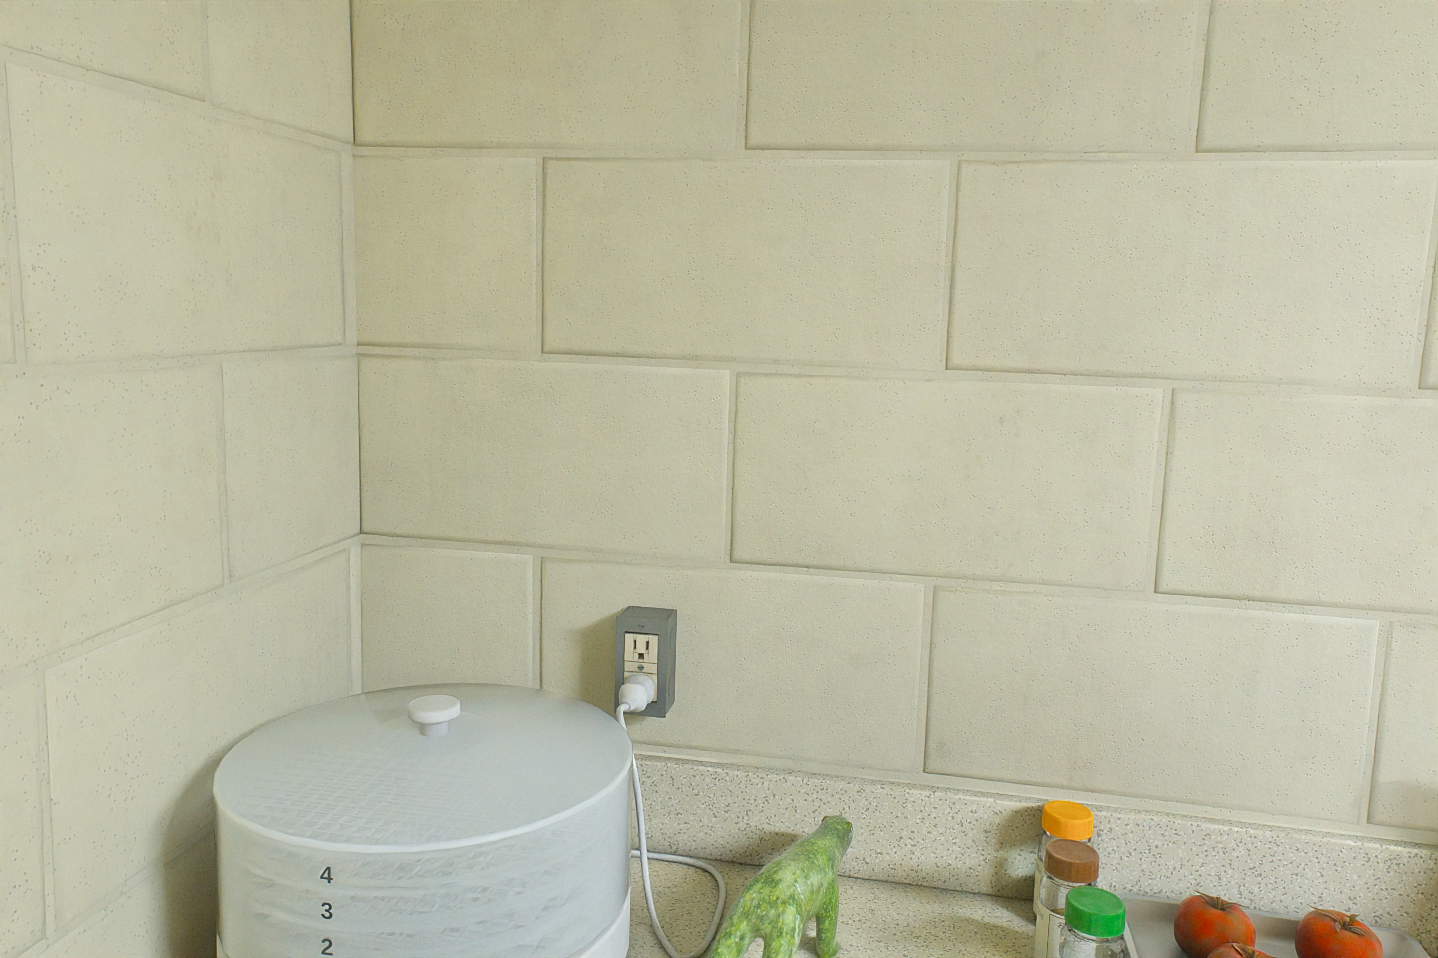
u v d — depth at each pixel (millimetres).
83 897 828
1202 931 980
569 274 1110
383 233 1140
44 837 792
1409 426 989
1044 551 1062
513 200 1110
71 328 782
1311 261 985
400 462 1172
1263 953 931
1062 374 1039
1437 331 974
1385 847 1026
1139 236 1007
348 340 1147
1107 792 1083
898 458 1075
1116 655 1062
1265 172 982
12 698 753
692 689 1147
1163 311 1012
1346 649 1024
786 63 1043
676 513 1124
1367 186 969
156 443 873
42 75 748
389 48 1112
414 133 1120
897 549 1087
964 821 1095
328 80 1083
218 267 934
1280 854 1044
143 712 877
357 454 1176
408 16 1104
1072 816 1029
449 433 1157
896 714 1111
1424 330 979
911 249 1045
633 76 1072
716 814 1143
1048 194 1017
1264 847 1046
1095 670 1068
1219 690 1049
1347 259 979
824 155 1052
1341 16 955
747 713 1140
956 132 1024
